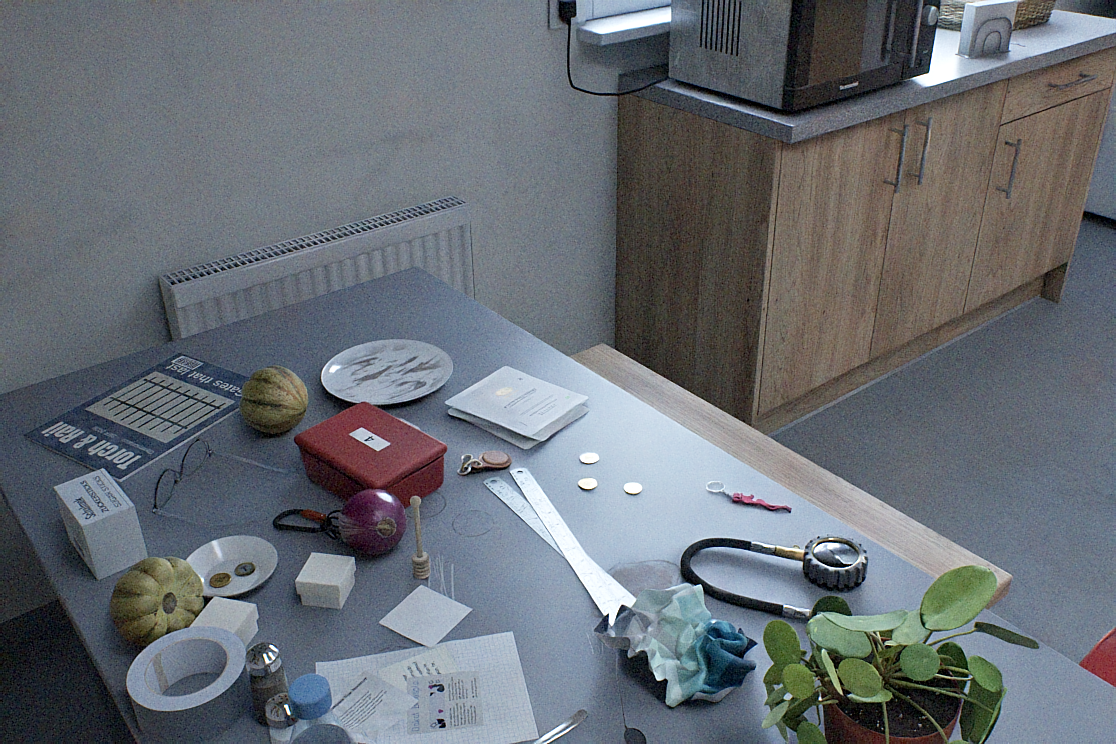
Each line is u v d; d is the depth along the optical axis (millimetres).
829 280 2578
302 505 1349
